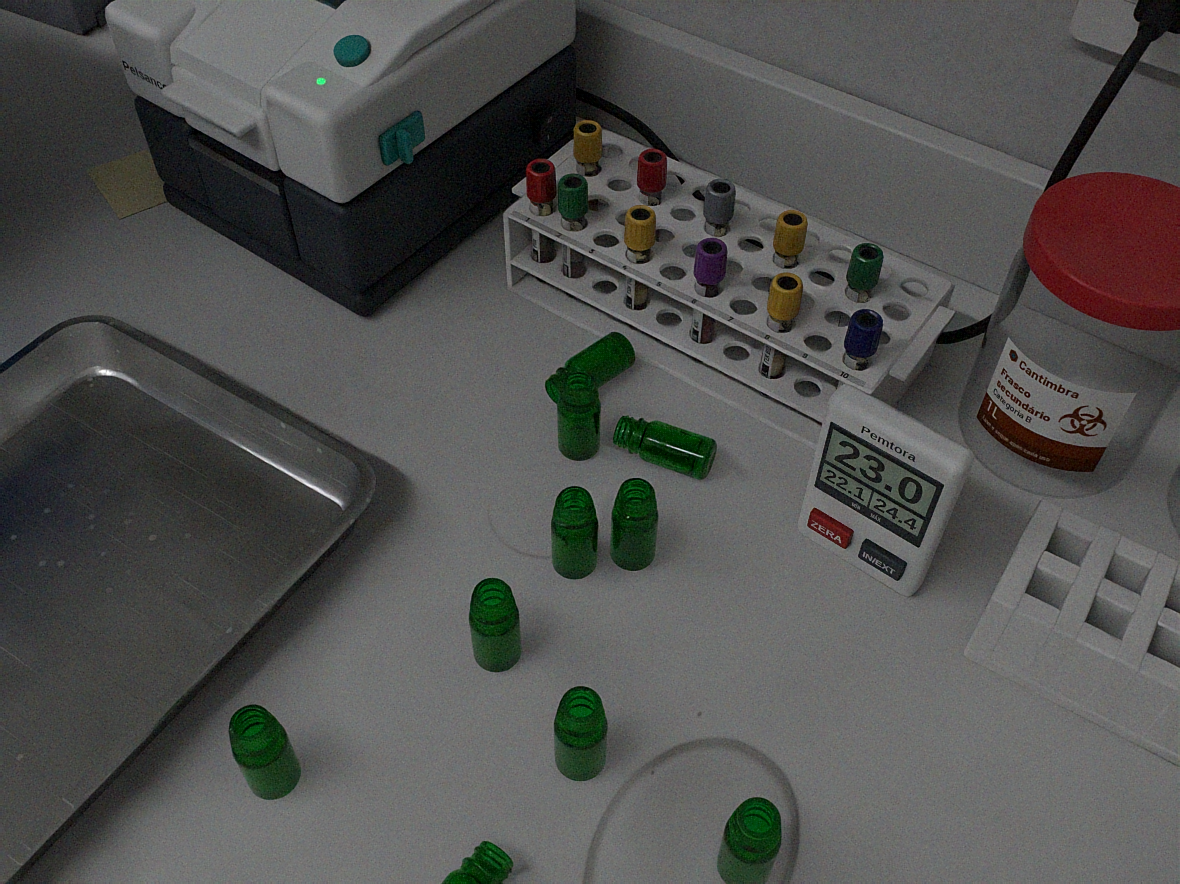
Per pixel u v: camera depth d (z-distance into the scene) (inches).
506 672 20.58
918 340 22.81
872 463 19.76
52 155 29.79
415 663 20.66
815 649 20.96
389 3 23.58
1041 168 24.93
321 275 25.87
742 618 21.35
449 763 19.48
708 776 19.40
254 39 23.62
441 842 18.63
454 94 24.59
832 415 19.74
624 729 19.92
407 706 20.13
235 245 27.69
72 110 31.04
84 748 19.51
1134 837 18.85
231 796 19.06
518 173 28.27
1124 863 18.57
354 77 22.67
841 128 26.50
